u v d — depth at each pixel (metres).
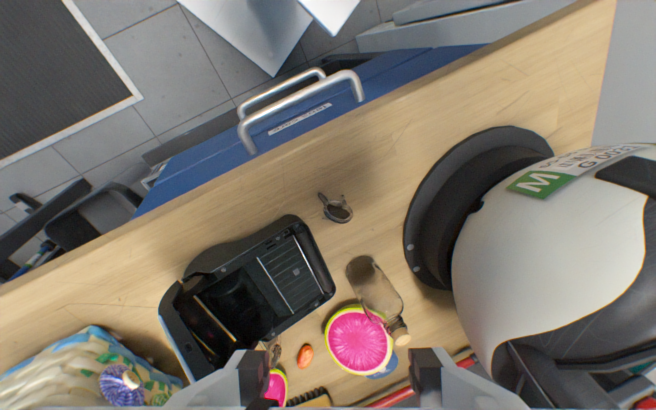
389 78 0.352
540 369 0.166
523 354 0.176
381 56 0.491
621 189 0.157
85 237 0.829
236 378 0.109
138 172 0.888
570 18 0.244
